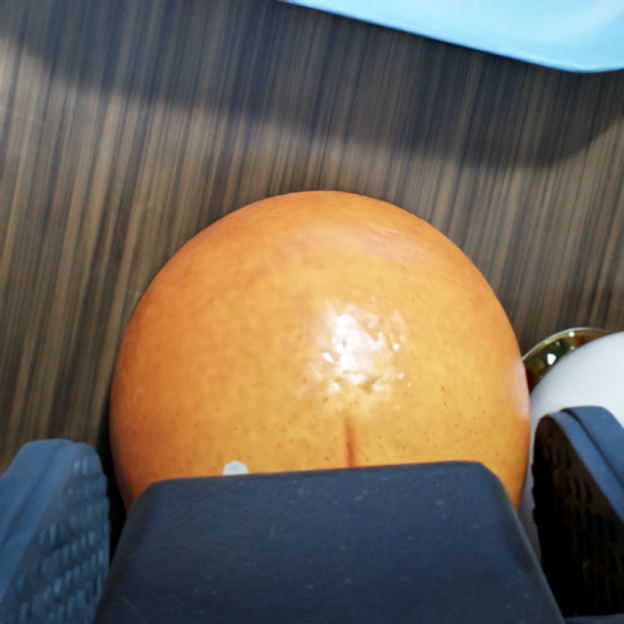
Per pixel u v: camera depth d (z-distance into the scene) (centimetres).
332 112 18.1
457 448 11.5
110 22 16.5
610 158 20.4
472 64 19.0
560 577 12.5
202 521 5.9
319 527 5.8
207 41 17.1
